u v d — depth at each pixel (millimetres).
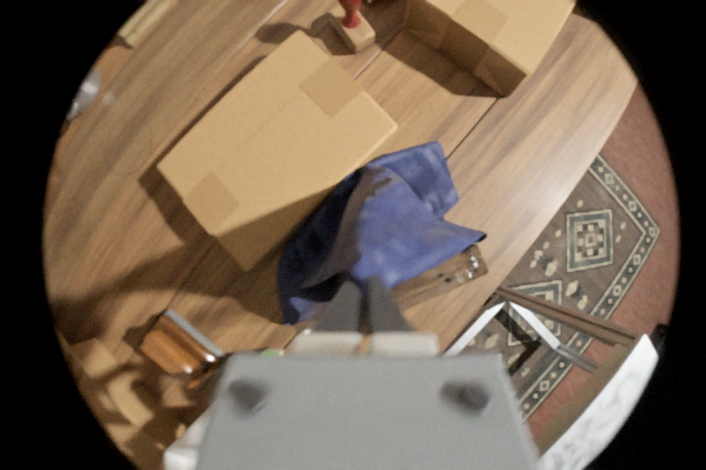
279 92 276
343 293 103
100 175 325
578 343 1196
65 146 327
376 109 274
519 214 316
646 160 1195
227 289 322
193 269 324
